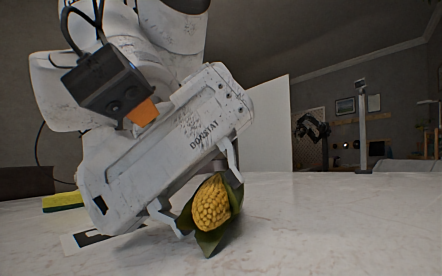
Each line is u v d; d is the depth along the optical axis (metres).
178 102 0.182
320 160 2.835
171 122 0.181
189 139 0.174
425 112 2.907
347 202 0.281
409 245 0.142
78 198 0.357
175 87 0.216
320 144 2.819
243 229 0.200
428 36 2.703
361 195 0.319
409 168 0.757
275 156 1.720
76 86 0.109
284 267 0.126
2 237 0.207
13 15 1.312
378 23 2.488
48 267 0.139
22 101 1.367
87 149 0.531
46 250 0.169
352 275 0.113
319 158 2.843
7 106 1.299
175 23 0.213
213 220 0.153
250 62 3.372
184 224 0.158
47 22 1.483
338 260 0.130
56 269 0.136
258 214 0.250
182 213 0.158
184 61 0.255
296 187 0.444
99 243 0.181
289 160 1.630
